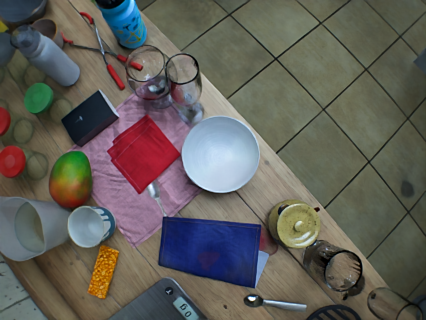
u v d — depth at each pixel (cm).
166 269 60.3
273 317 59.3
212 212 61.7
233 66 159.2
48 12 67.2
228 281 58.9
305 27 162.4
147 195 61.9
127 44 62.3
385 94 158.1
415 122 156.2
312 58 160.1
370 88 158.4
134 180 61.8
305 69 159.3
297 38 161.6
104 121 60.3
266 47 160.7
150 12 163.3
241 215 61.6
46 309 52.3
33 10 67.4
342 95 157.7
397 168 153.2
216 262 59.8
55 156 62.9
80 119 60.0
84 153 58.4
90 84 64.8
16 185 62.1
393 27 163.3
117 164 62.4
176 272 60.2
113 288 59.7
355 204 151.0
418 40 162.5
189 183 62.2
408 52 161.5
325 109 156.9
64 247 60.6
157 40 66.0
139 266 60.3
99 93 60.9
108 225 53.7
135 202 61.7
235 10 163.8
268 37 161.5
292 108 156.6
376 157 153.8
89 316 58.9
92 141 63.2
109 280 58.6
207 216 61.6
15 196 61.8
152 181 61.1
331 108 156.9
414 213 150.3
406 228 149.3
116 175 62.4
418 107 157.6
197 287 59.9
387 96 158.0
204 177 60.1
